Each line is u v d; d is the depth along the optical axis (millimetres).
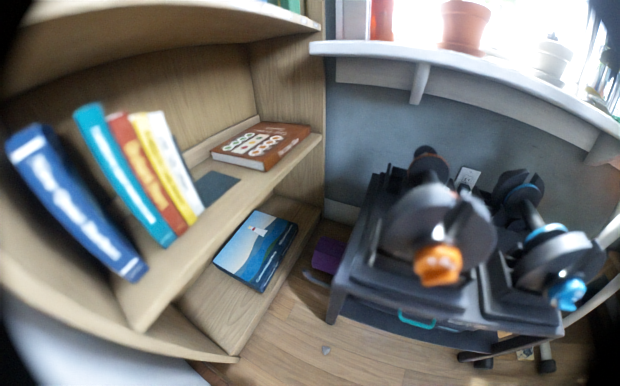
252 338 455
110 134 136
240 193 348
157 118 192
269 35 397
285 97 549
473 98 331
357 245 326
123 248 168
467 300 204
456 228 186
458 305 201
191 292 487
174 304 441
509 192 262
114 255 156
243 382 347
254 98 631
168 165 227
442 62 244
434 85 364
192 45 325
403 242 223
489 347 249
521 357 252
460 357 331
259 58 495
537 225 187
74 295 84
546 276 130
